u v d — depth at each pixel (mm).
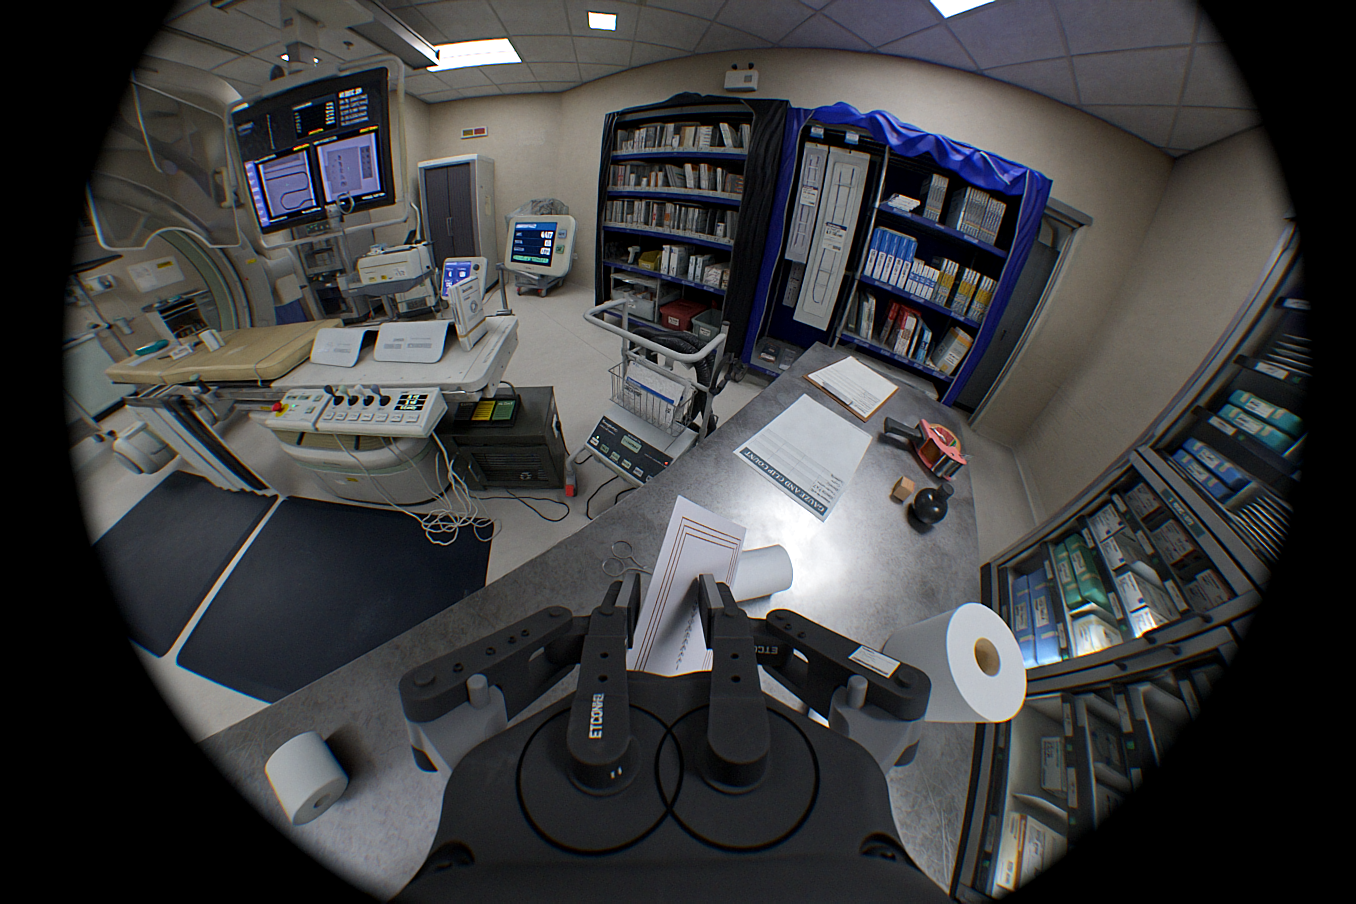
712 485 425
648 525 350
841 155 1271
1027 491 1175
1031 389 1424
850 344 2026
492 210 3165
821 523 366
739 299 1919
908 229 1608
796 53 1427
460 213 2665
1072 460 857
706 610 84
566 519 1073
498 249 3589
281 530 420
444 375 655
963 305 1192
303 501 579
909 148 979
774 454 494
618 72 2184
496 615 196
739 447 503
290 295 1081
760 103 1268
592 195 3134
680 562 111
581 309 3139
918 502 354
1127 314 632
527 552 888
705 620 83
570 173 3156
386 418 471
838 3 804
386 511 778
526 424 992
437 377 640
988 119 945
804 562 309
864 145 1415
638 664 74
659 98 2176
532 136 2859
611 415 1143
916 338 1432
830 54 1311
